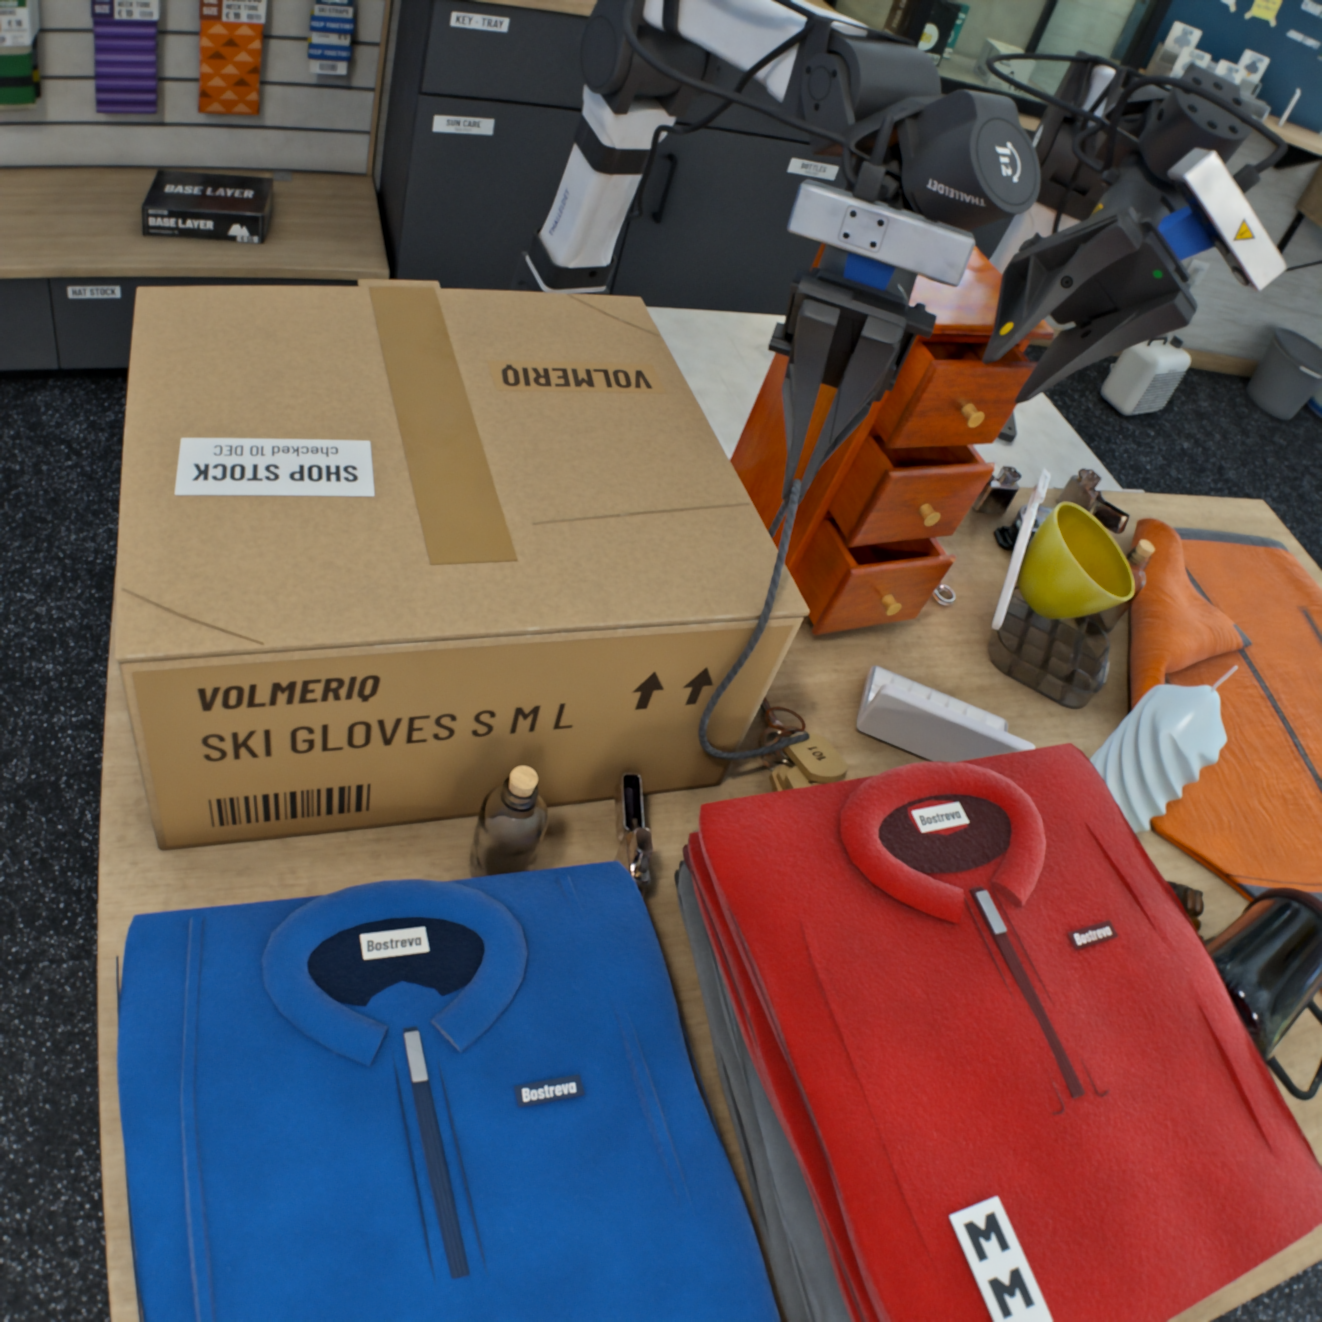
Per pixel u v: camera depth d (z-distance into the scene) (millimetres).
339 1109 476
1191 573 1062
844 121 566
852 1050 492
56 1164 1105
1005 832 602
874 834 572
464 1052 508
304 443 598
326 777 589
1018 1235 450
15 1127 1117
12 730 1466
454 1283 434
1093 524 910
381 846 638
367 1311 417
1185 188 557
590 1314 441
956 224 554
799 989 510
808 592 843
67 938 1291
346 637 512
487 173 1890
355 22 1966
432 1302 426
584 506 620
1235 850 807
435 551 566
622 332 761
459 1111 488
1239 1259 464
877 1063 492
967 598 943
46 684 1534
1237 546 1128
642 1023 544
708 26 664
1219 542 1122
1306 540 2850
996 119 521
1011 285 669
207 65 1881
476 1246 448
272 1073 477
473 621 540
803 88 585
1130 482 2765
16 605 1614
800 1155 484
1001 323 663
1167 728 697
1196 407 3231
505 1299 434
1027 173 534
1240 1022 561
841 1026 499
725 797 729
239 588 515
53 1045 1196
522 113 1816
